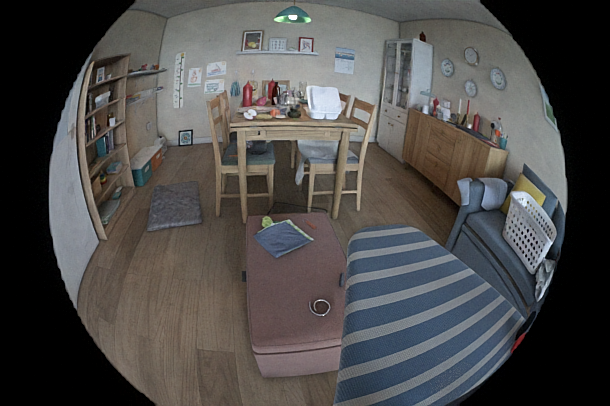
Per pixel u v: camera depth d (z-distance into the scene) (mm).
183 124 3241
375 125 3850
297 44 3009
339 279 863
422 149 2535
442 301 190
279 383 764
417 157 2647
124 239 1416
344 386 123
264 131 1474
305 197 2201
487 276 1058
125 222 1596
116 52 1237
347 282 227
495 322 144
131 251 1329
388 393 110
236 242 1599
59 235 604
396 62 2878
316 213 1255
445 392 90
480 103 1872
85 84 711
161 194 1981
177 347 819
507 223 1057
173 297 1100
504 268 937
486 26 1146
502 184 1308
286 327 666
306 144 1990
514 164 1516
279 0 2544
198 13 2369
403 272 229
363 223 1900
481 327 147
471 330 148
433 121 2270
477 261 1179
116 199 1725
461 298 189
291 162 2724
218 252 1491
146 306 980
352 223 1893
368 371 133
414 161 2715
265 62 3067
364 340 160
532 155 1217
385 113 3425
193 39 2608
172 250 1435
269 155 1760
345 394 115
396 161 3252
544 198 905
